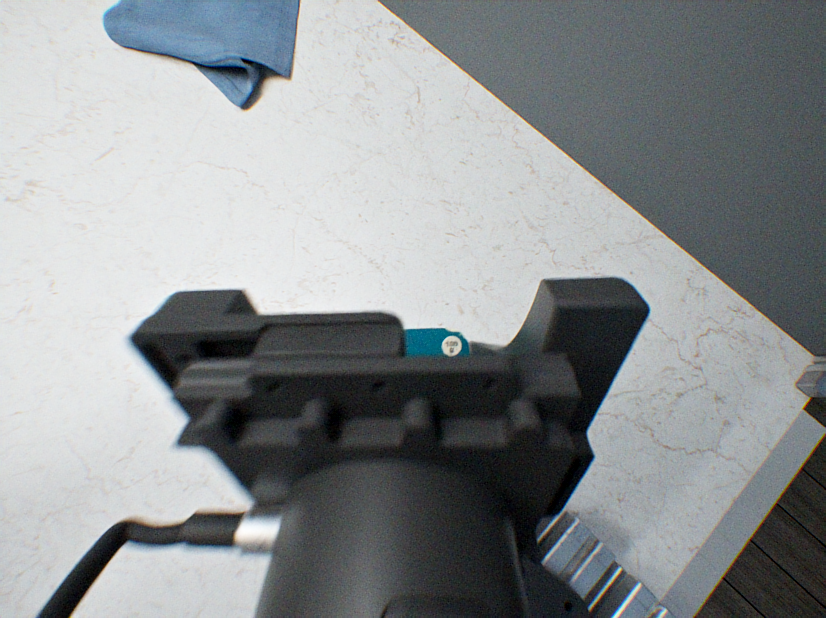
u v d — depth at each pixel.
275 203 0.375
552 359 0.069
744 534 0.310
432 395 0.064
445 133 0.395
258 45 0.396
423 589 0.055
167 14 0.422
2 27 0.425
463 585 0.057
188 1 0.427
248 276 0.357
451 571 0.058
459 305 0.352
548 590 0.249
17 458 0.319
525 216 0.373
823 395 0.319
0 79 0.408
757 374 0.338
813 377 0.325
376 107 0.402
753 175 0.272
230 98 0.400
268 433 0.069
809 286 0.300
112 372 0.336
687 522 0.309
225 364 0.074
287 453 0.069
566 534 0.271
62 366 0.337
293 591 0.058
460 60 0.406
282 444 0.067
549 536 0.283
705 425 0.327
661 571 0.301
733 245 0.323
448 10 0.370
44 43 0.420
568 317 0.074
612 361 0.082
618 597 0.268
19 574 0.299
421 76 0.411
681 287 0.356
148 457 0.320
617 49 0.280
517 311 0.350
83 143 0.390
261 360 0.064
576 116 0.348
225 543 0.085
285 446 0.068
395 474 0.068
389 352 0.065
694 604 0.299
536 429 0.060
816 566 1.025
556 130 0.377
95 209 0.373
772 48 0.217
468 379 0.061
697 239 0.345
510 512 0.081
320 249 0.364
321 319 0.071
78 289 0.354
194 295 0.083
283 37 0.414
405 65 0.415
